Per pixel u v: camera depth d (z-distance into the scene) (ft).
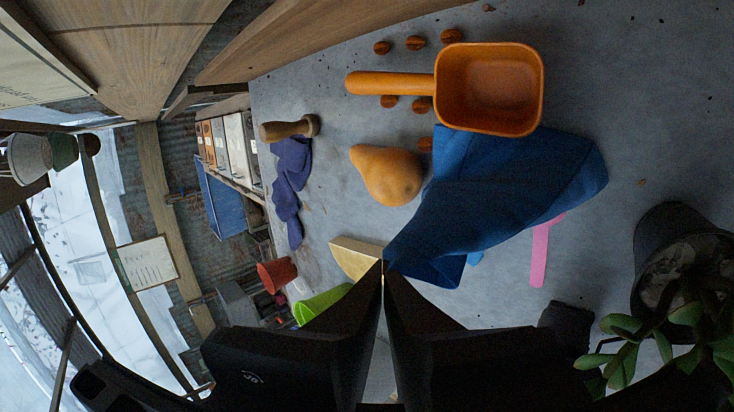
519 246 0.731
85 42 0.632
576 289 0.576
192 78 3.581
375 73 0.840
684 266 0.233
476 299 0.869
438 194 0.534
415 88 0.739
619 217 0.481
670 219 0.306
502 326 0.784
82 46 0.651
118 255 5.930
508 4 0.641
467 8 0.741
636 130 0.433
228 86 2.134
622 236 0.472
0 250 2.525
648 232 0.354
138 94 1.973
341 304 0.238
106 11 0.513
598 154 0.492
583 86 0.532
